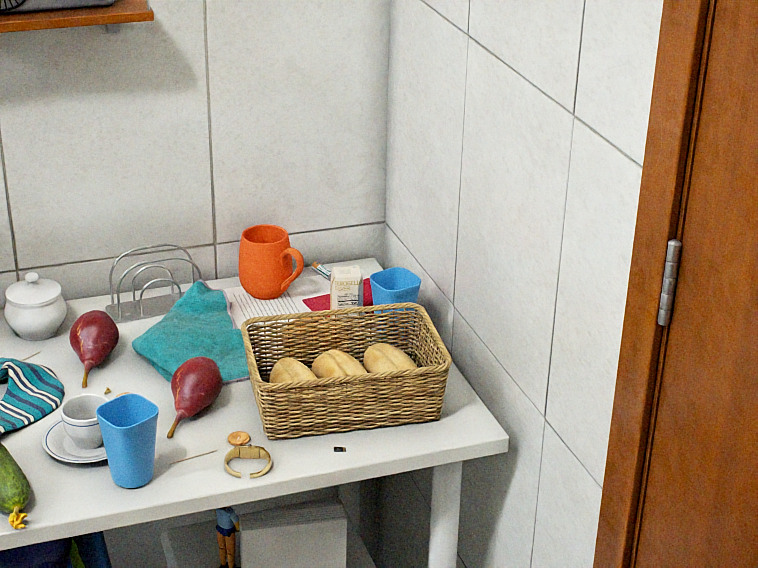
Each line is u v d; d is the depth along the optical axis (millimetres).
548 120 1504
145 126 1918
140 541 2259
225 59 1912
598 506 1522
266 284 1974
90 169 1920
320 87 1983
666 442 1349
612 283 1410
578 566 1598
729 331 1207
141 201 1970
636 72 1300
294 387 1629
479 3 1643
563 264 1519
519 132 1584
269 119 1978
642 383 1353
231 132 1967
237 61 1919
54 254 1961
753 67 1115
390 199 2085
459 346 1885
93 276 2000
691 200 1238
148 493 1574
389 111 2030
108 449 1558
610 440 1441
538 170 1548
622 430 1410
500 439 1692
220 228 2034
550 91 1488
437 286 1940
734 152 1159
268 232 2015
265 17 1903
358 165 2065
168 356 1792
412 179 1974
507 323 1702
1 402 1725
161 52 1876
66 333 1904
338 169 2057
